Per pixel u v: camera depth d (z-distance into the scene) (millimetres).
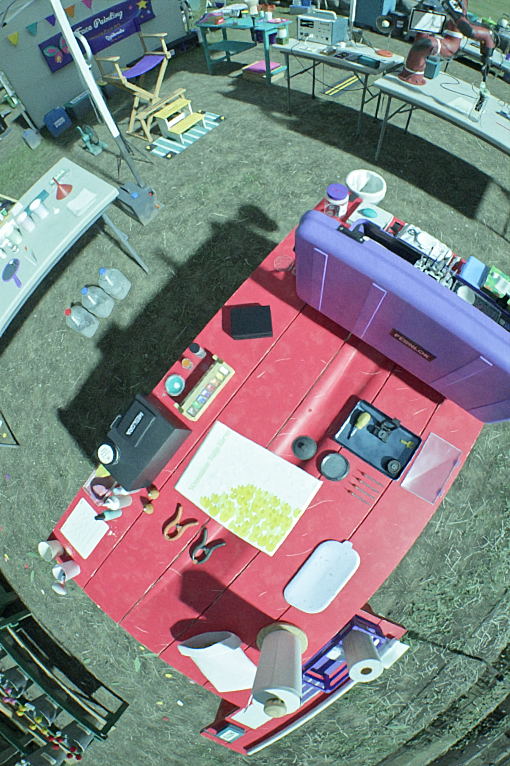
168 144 2452
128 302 1862
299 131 2448
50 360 1724
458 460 824
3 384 1657
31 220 1182
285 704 347
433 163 2300
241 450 856
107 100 3011
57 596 1132
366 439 858
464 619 1108
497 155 2405
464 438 847
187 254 1974
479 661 952
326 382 925
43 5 1484
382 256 573
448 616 1131
